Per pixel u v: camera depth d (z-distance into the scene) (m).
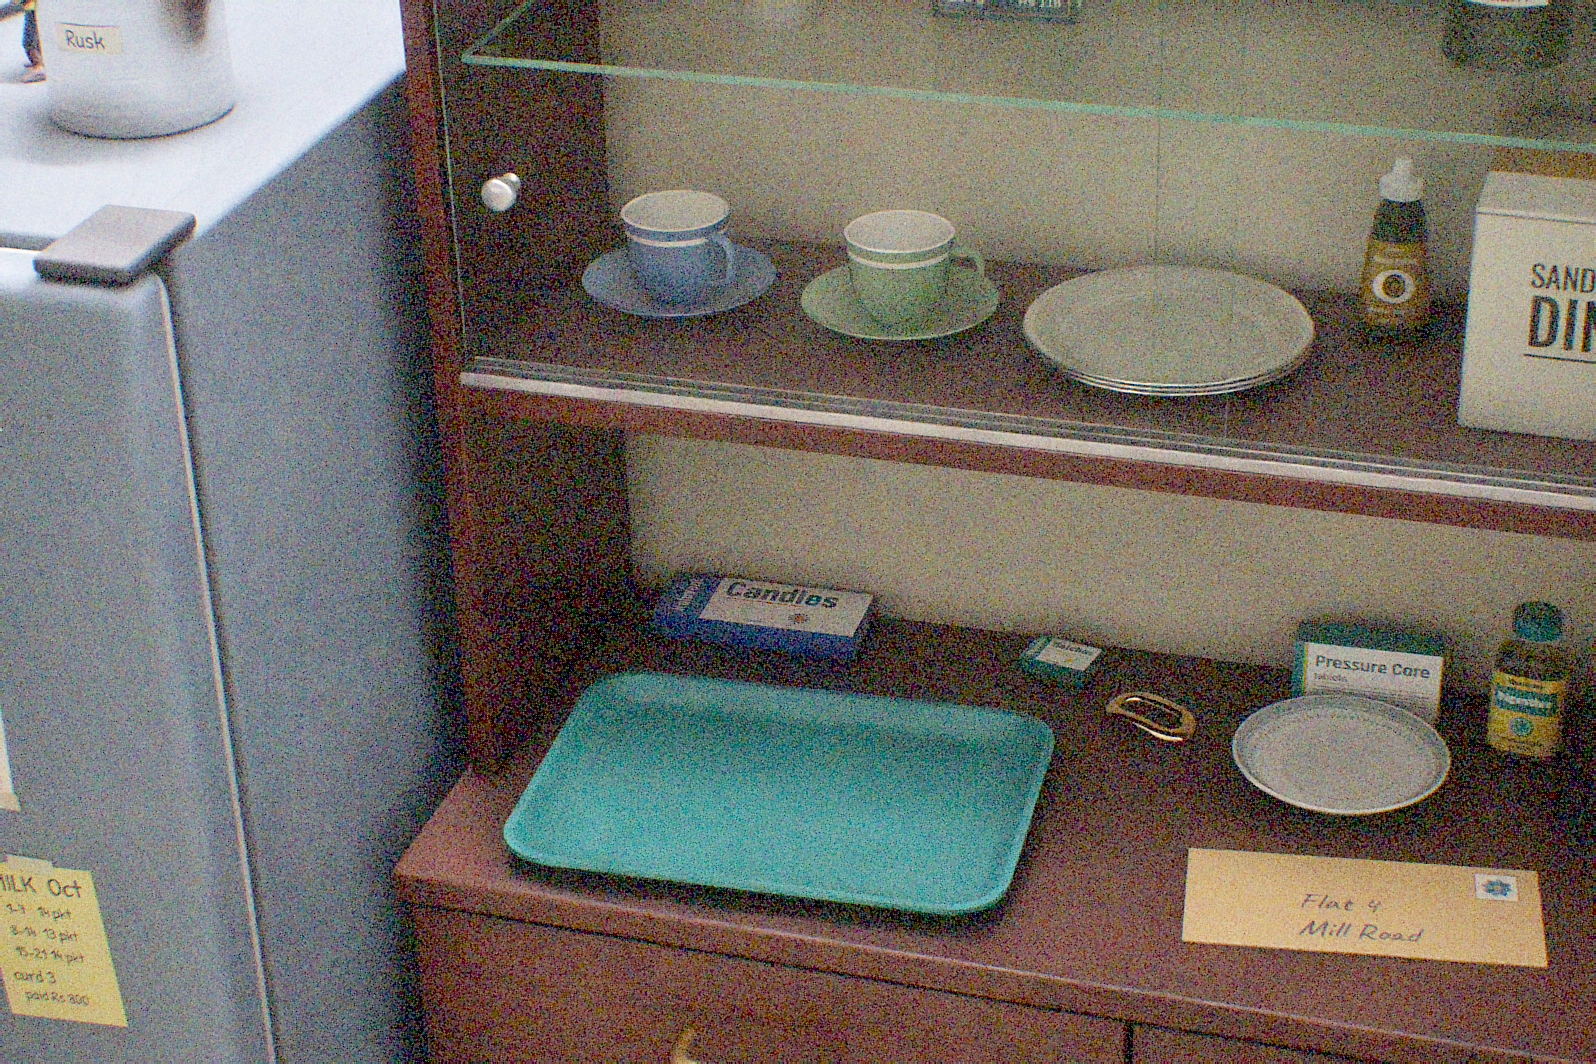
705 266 1.998
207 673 1.755
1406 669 2.082
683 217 2.044
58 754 1.776
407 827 2.079
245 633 1.797
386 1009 2.082
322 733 1.923
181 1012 1.848
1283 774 2.035
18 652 1.747
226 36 1.840
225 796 1.797
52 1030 1.890
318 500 1.875
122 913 1.823
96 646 1.726
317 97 1.871
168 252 1.659
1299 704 2.095
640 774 2.066
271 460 1.804
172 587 1.702
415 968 2.125
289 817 1.889
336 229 1.854
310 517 1.867
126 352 1.624
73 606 1.717
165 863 1.792
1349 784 2.024
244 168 1.763
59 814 1.799
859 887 1.938
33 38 1.902
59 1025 1.886
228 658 1.786
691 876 1.921
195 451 1.719
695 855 1.976
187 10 1.793
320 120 1.833
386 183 1.918
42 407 1.655
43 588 1.718
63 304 1.618
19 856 1.824
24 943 1.860
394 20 2.005
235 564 1.773
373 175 1.897
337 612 1.923
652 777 2.062
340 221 1.858
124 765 1.764
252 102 1.867
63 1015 1.880
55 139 1.816
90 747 1.765
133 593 1.699
